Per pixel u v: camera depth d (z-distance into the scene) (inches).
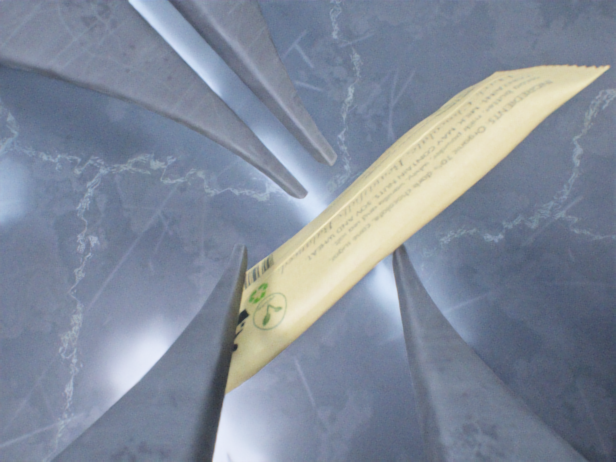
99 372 17.99
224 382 5.23
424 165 6.02
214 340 5.19
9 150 19.52
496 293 17.83
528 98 5.66
